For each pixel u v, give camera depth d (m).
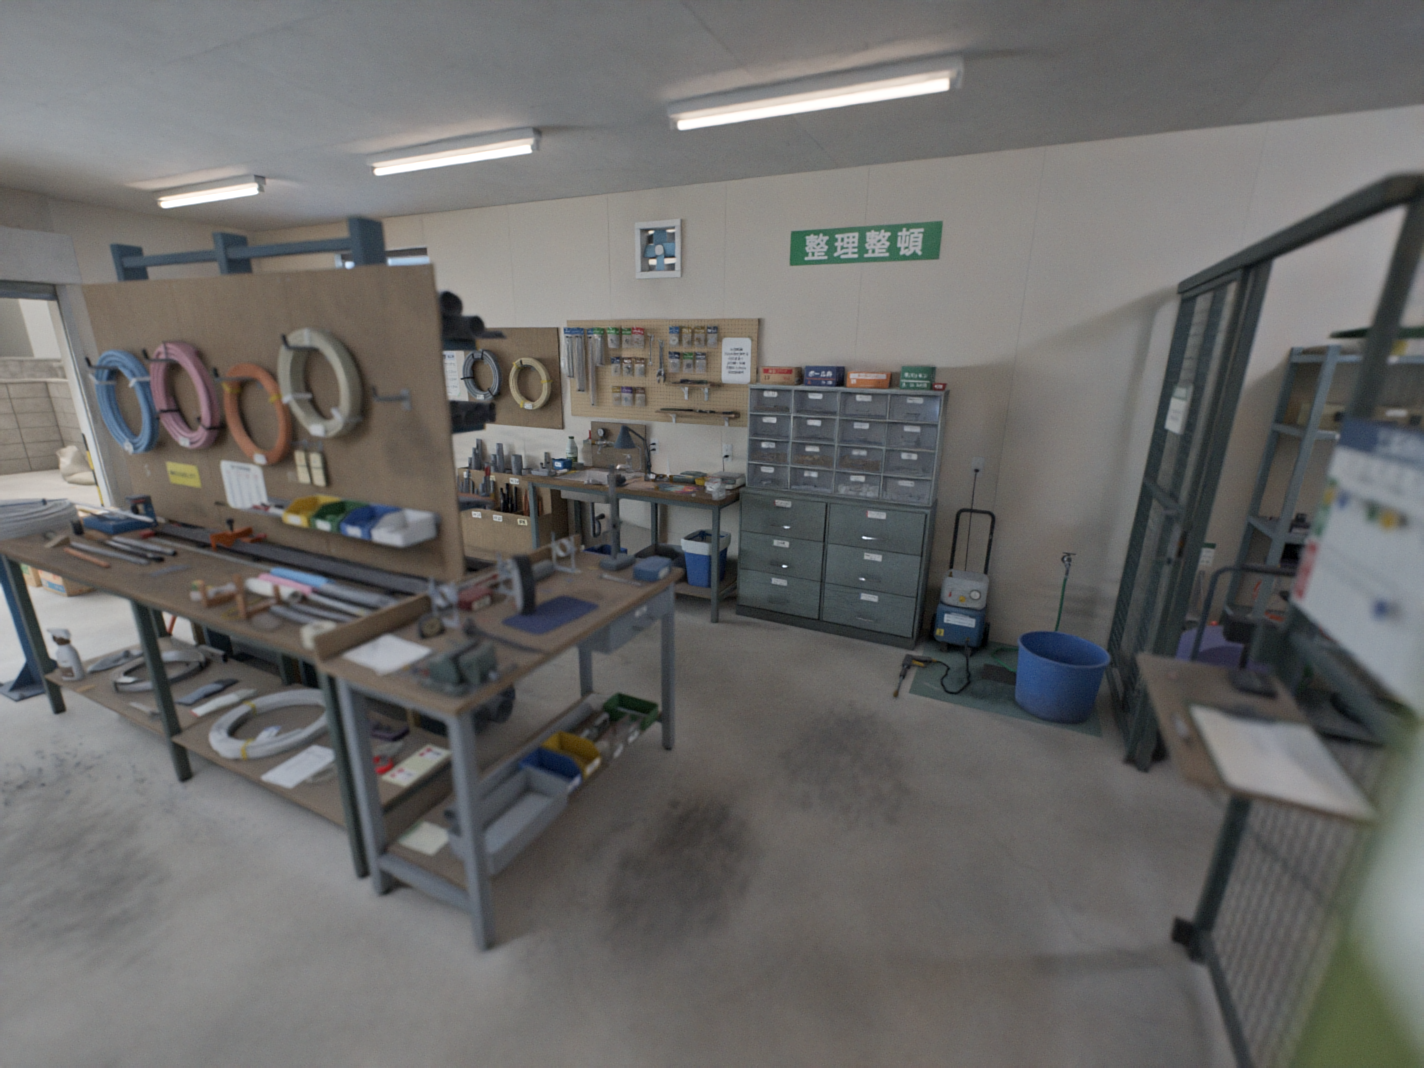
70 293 4.880
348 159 3.640
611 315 4.528
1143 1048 1.611
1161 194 3.048
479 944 1.832
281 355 2.260
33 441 8.548
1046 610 3.753
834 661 3.637
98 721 2.929
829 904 2.019
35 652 2.882
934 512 3.782
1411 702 1.051
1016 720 3.073
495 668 1.635
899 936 1.911
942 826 2.365
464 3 1.986
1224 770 1.203
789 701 3.206
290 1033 1.610
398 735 2.474
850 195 3.647
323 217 5.259
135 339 2.808
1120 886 2.109
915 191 3.498
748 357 4.134
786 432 4.007
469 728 1.646
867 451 3.814
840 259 3.755
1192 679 1.556
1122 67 2.336
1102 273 3.226
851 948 1.870
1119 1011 1.702
